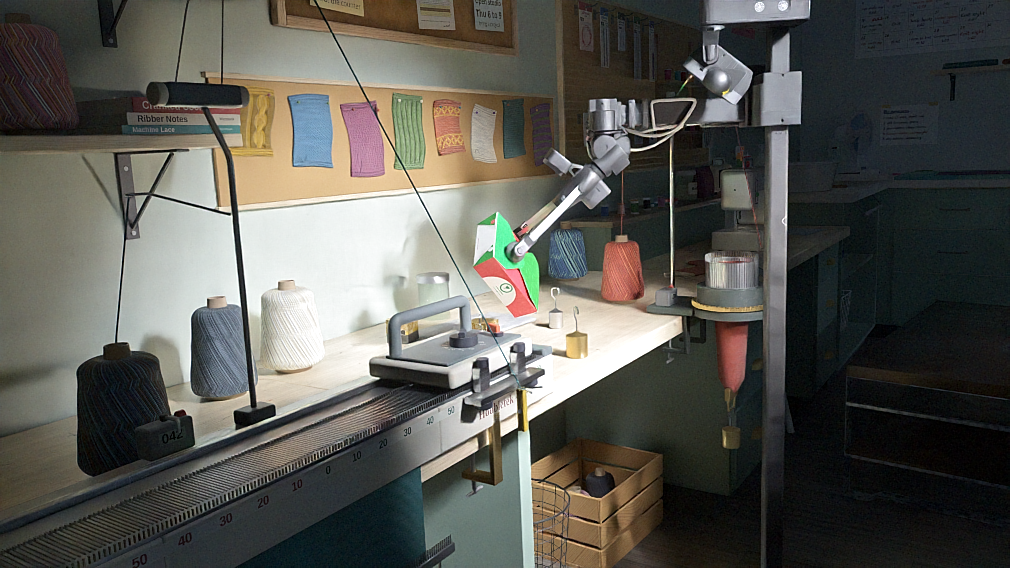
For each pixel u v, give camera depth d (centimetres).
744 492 265.2
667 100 154.8
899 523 239.7
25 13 121.9
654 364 248.8
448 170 210.1
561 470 252.9
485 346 116.6
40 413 127.0
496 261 145.6
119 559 68.2
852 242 446.5
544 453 263.4
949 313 315.7
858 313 450.7
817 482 270.5
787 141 151.9
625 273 197.9
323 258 176.2
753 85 157.7
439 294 211.7
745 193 280.4
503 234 152.7
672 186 191.4
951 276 427.8
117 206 135.8
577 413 267.1
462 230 218.7
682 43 340.9
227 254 155.0
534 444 257.6
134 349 139.8
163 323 144.3
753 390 252.1
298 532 85.3
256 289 161.3
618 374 256.3
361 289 186.8
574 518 219.9
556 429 269.3
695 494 248.7
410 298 201.8
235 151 153.4
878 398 353.6
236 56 154.3
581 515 217.8
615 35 287.1
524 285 152.8
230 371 132.0
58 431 121.8
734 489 242.5
